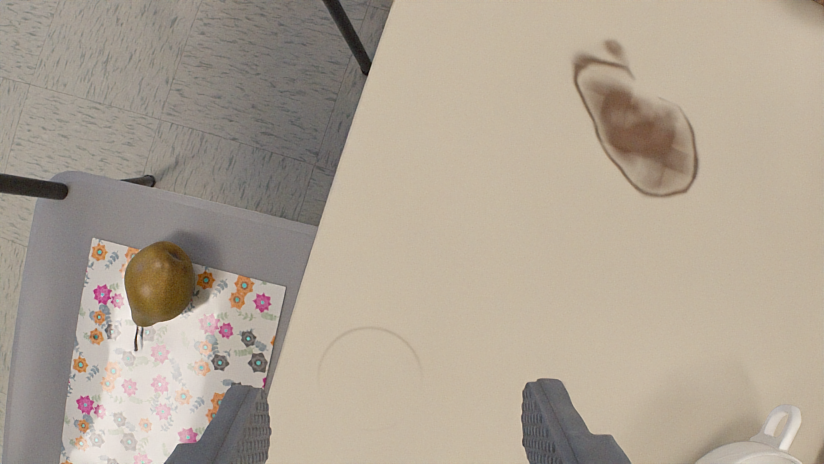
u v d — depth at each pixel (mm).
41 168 1170
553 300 432
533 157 424
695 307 430
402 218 429
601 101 419
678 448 439
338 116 1152
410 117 424
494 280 432
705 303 430
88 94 1156
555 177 425
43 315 736
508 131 423
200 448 163
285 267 725
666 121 420
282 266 725
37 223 727
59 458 752
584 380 436
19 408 748
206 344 732
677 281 429
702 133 420
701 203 424
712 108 418
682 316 431
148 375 737
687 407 436
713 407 436
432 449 442
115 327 733
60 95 1157
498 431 440
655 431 438
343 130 1154
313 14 1136
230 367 734
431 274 432
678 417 437
